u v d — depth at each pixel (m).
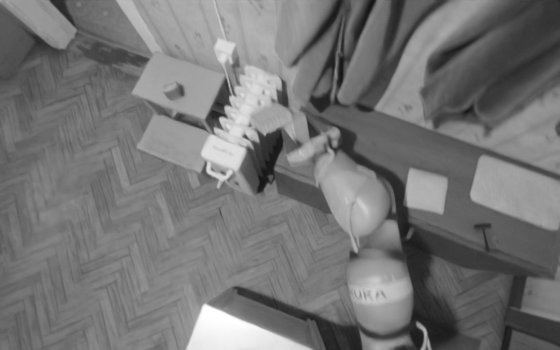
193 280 1.477
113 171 1.629
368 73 0.670
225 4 0.883
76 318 1.444
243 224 1.541
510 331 1.357
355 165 0.694
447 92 0.609
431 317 1.411
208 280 1.475
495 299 1.425
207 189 1.592
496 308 1.414
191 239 1.529
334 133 0.779
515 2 0.421
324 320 1.418
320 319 1.419
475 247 0.963
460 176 1.021
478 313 1.411
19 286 1.488
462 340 1.375
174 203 1.577
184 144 1.409
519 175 1.014
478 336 1.386
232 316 0.983
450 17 0.642
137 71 1.785
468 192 1.007
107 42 1.840
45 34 1.720
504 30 0.472
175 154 1.398
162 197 1.587
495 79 0.534
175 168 1.626
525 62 0.492
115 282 1.485
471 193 1.002
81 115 1.720
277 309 1.435
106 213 1.572
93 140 1.678
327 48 0.631
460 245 1.004
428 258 1.479
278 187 1.332
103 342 1.415
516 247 0.959
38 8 1.610
